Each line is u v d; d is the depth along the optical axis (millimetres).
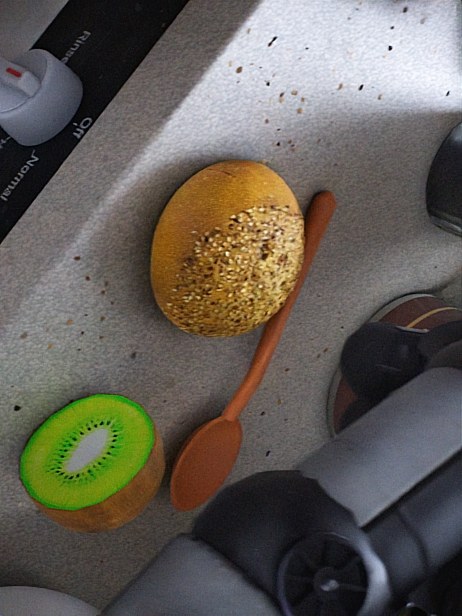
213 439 458
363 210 467
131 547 460
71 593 447
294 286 437
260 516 169
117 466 365
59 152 439
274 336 438
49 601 380
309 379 495
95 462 370
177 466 437
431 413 183
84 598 454
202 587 162
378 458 178
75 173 385
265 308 397
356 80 428
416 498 175
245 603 160
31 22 513
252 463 493
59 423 390
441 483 177
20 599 377
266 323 440
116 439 375
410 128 465
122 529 451
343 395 500
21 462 380
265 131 406
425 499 175
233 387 460
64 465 373
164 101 377
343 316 491
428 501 175
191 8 396
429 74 457
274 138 411
